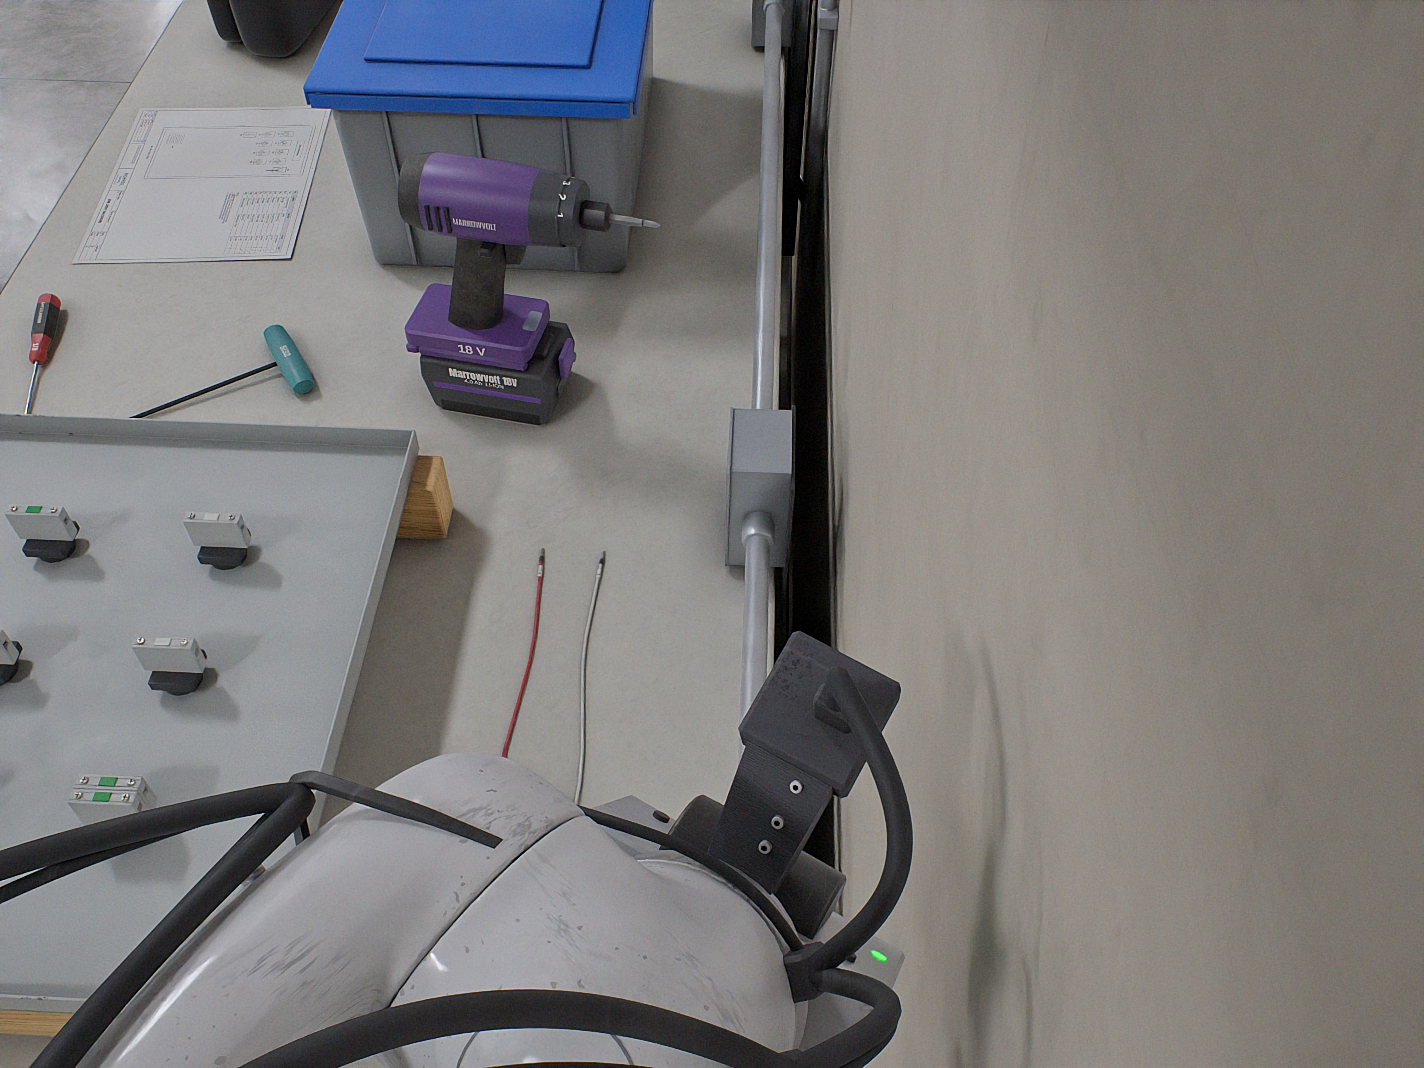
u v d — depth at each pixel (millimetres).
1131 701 255
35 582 940
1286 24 193
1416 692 148
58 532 937
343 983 273
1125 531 264
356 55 1141
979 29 466
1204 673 216
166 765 843
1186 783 222
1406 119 156
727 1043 261
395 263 1272
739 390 1166
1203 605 218
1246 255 205
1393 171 159
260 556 956
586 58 1130
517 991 221
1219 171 218
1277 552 188
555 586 1021
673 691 958
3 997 725
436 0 1195
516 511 1071
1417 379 151
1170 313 241
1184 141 237
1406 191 155
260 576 944
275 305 1238
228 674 889
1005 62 414
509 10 1183
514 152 1163
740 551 1013
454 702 951
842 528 1004
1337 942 165
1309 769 175
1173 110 244
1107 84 291
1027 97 377
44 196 2853
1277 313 192
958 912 435
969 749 427
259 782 835
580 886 292
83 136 3005
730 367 1185
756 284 1163
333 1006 274
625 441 1124
